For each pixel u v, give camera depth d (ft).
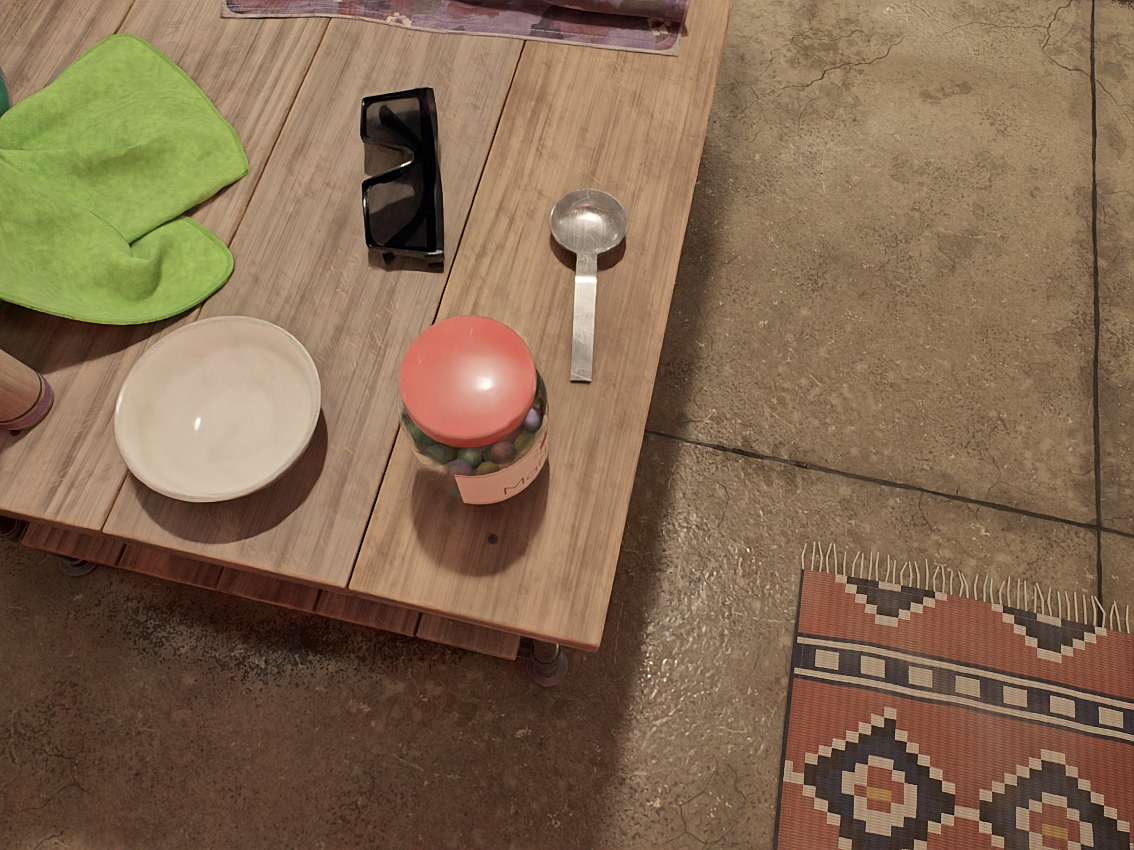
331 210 2.036
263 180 2.063
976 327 4.655
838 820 3.693
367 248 1.998
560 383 1.878
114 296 1.878
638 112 2.172
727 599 4.058
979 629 4.018
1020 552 4.182
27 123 2.029
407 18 2.266
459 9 2.283
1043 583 4.127
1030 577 4.136
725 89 5.248
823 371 4.531
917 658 3.963
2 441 1.795
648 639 3.978
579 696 3.875
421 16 2.270
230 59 2.203
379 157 2.098
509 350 1.463
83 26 2.232
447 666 3.910
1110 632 4.032
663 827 3.679
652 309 1.955
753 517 4.215
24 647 3.897
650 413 4.414
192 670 3.876
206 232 1.992
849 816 3.700
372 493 1.772
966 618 4.036
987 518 4.244
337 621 3.974
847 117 5.188
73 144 2.066
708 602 4.051
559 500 1.776
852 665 3.943
